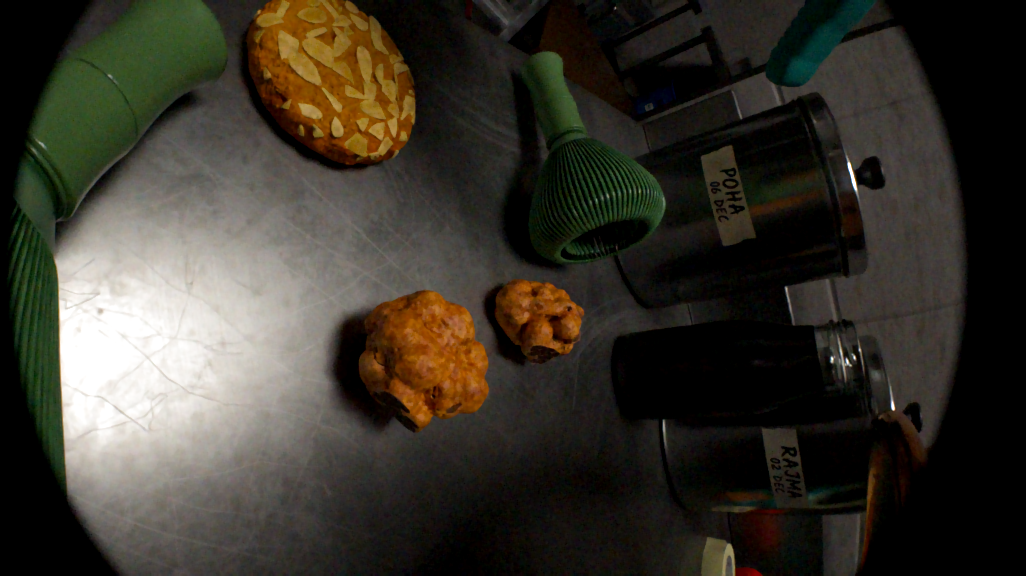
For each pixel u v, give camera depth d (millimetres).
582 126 224
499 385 183
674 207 283
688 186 279
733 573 355
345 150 130
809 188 232
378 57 144
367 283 141
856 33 346
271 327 113
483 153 211
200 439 94
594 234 232
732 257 271
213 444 96
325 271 130
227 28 118
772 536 404
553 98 229
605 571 218
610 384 266
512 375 191
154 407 88
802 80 121
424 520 138
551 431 205
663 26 3056
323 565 108
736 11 2728
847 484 233
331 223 135
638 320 327
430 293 123
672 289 308
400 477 135
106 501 75
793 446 254
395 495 132
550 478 197
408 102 153
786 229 245
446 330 123
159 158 99
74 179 61
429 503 141
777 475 259
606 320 281
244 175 116
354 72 134
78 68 62
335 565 111
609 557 224
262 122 123
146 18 77
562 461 207
